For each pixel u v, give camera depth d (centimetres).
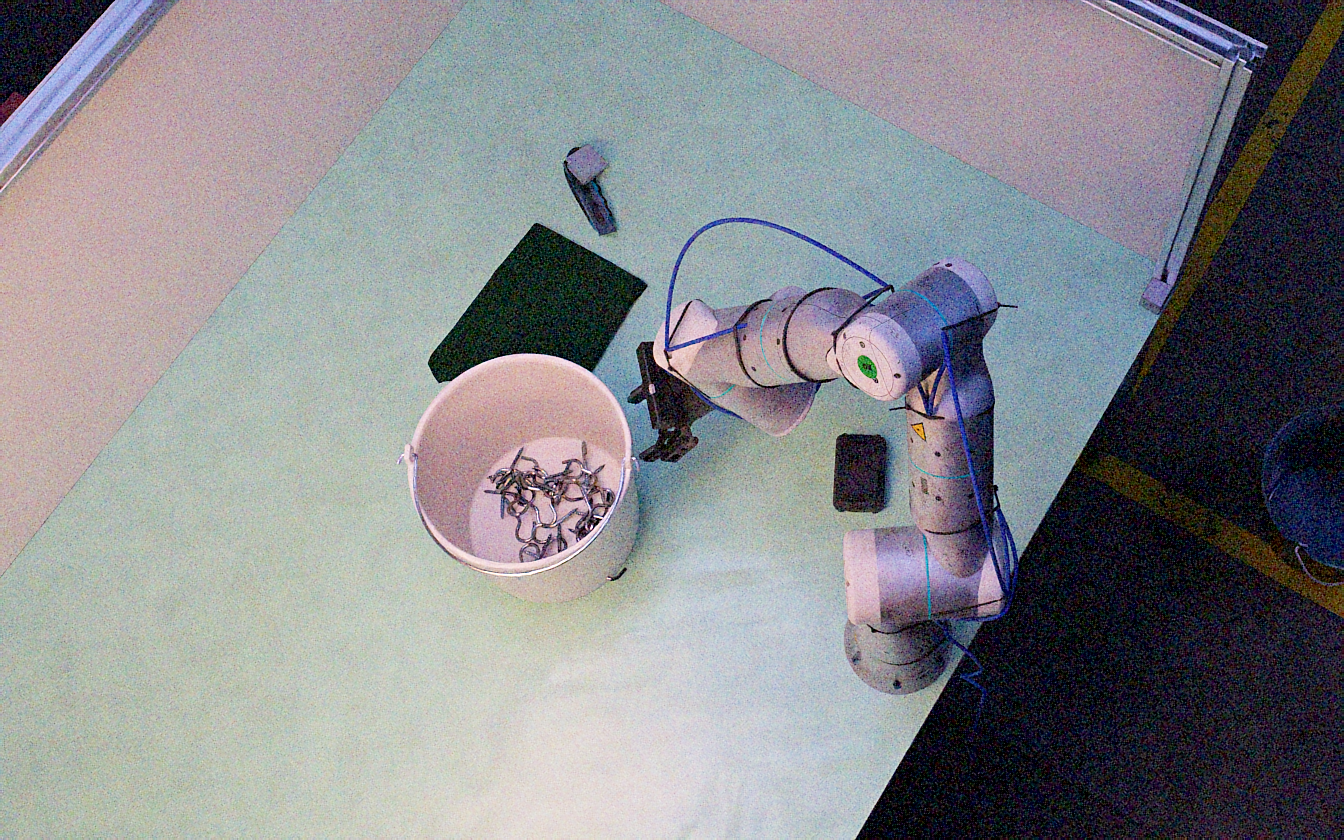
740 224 287.4
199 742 251.7
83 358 255.7
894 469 269.0
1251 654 338.3
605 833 246.0
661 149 293.5
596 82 299.3
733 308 222.8
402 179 291.5
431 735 252.1
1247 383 362.6
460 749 251.2
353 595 261.1
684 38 302.9
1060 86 255.8
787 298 213.8
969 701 335.0
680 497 267.4
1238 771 328.7
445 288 282.9
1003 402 273.6
